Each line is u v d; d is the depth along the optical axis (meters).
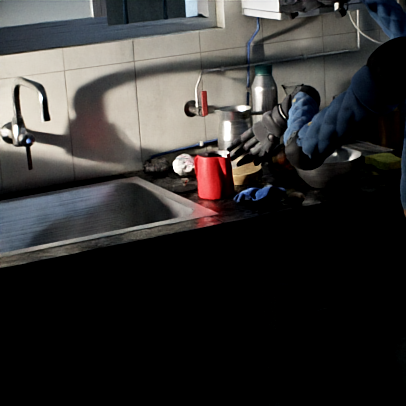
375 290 3.089
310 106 2.778
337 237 3.212
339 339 3.052
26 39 3.095
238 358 3.010
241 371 3.008
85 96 3.154
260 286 2.833
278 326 3.084
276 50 3.393
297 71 3.440
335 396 3.371
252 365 2.945
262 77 3.275
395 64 2.326
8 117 3.069
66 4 3.143
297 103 2.796
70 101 3.138
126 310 2.680
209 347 3.158
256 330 2.892
